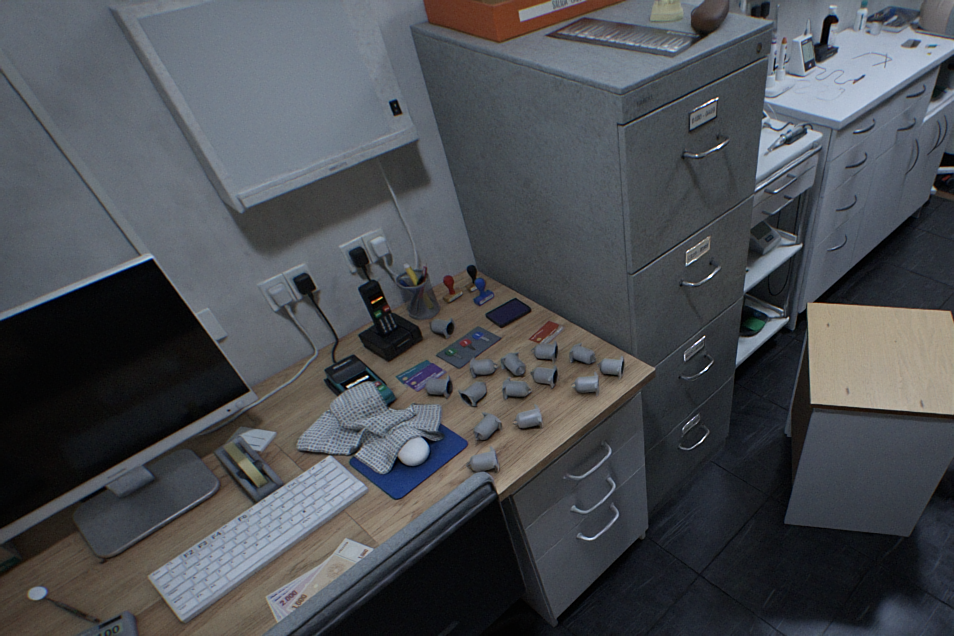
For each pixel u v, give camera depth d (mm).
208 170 1127
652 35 1194
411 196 1489
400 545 946
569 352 1458
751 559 1933
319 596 886
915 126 2543
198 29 1011
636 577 1901
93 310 969
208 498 1196
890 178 2618
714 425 2065
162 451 1156
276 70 1113
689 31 1209
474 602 1178
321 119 1199
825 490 1846
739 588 1867
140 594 1061
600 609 1833
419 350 1477
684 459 2011
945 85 2817
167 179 1112
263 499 1169
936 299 2798
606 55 1128
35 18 901
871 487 1805
